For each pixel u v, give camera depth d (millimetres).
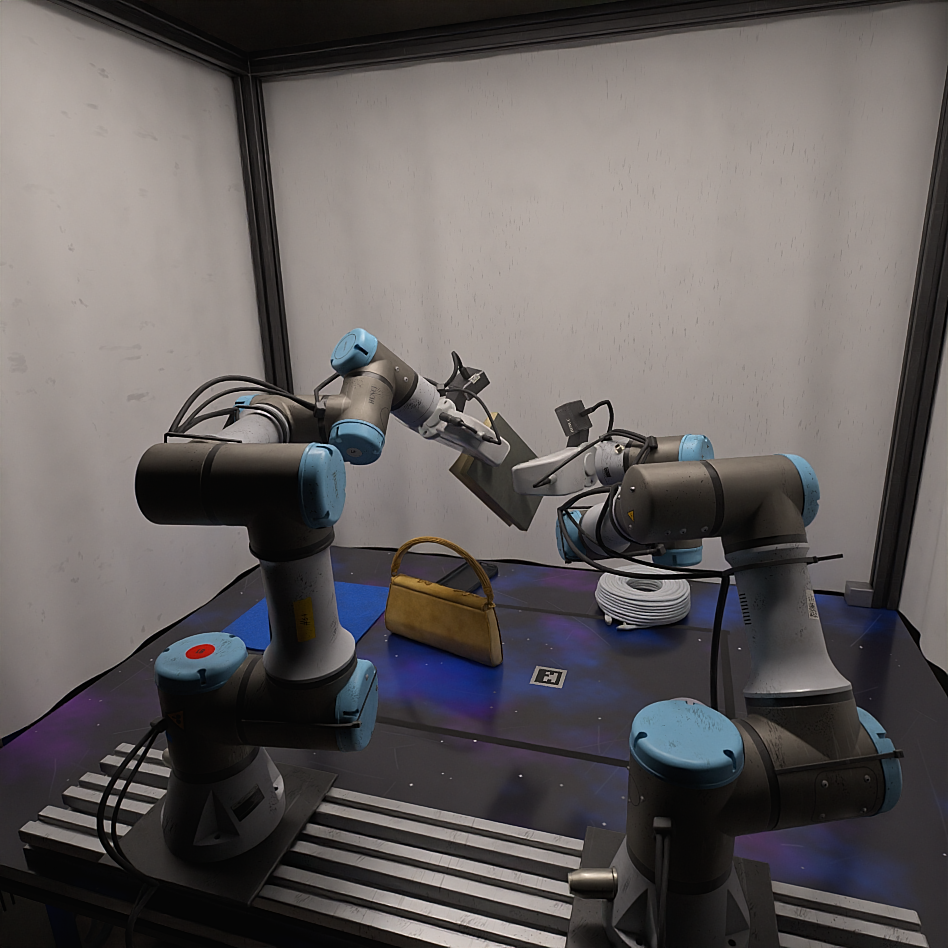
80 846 726
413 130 1309
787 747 557
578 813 804
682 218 1213
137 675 1110
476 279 1358
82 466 1055
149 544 1211
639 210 1237
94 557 1087
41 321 979
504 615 1270
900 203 1112
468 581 1407
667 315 1269
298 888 677
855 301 1179
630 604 1201
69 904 756
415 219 1359
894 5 1048
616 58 1179
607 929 604
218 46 1228
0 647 948
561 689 1042
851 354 1204
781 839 760
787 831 771
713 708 641
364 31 1468
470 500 1486
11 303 941
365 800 779
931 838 756
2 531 937
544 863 691
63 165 999
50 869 747
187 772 688
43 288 976
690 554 835
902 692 1012
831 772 549
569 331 1331
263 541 590
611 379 1339
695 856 542
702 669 1084
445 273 1360
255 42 1546
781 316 1212
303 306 1472
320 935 651
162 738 955
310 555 600
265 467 575
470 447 858
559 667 1100
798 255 1175
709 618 1239
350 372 814
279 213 1428
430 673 1093
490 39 1177
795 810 545
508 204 1298
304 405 767
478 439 841
